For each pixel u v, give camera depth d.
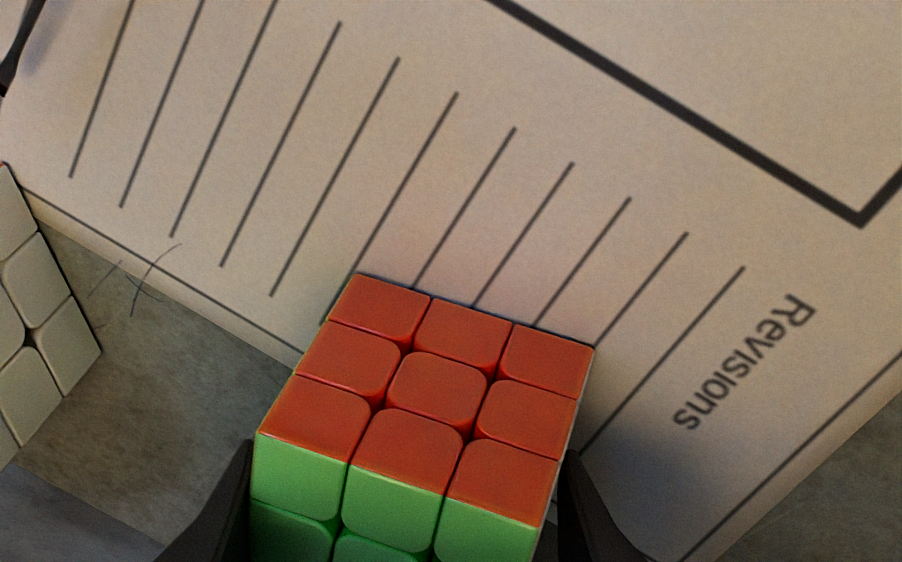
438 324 0.260
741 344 0.253
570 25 0.226
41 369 0.286
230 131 0.260
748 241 0.239
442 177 0.252
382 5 0.234
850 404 0.253
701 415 0.266
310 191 0.263
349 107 0.249
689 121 0.229
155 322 0.298
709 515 0.281
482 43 0.233
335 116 0.251
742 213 0.236
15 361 0.279
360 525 0.232
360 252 0.268
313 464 0.226
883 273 0.235
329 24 0.240
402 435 0.231
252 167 0.264
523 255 0.256
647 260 0.248
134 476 0.332
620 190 0.241
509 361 0.254
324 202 0.264
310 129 0.254
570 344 0.262
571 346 0.261
